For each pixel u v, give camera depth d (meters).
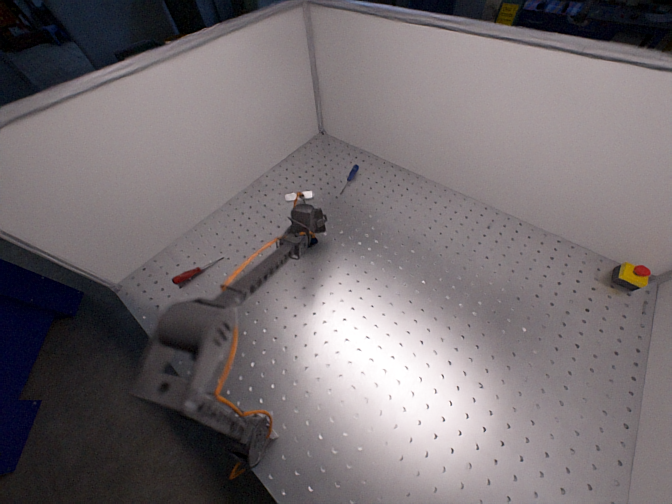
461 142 1.006
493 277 0.935
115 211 0.862
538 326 0.832
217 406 0.432
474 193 1.129
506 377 0.756
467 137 0.977
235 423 0.511
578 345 0.795
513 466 0.646
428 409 0.721
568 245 0.994
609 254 0.942
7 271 1.480
